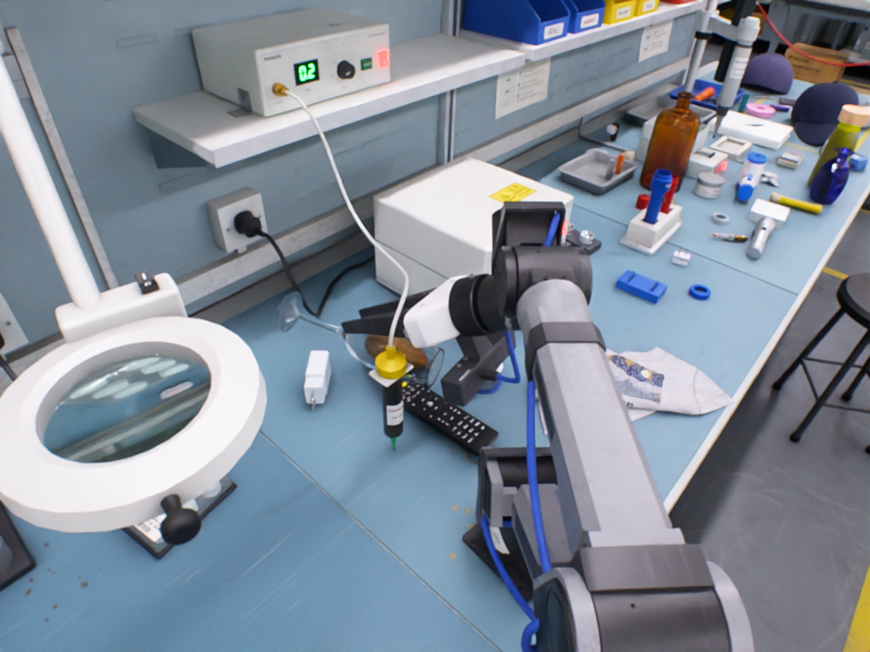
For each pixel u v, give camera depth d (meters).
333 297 0.979
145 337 0.344
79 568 0.596
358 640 0.551
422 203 0.885
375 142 1.033
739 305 0.996
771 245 1.160
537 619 0.311
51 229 0.337
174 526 0.252
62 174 0.661
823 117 1.601
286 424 0.759
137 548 0.616
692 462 0.733
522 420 0.777
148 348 0.347
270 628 0.557
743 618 0.251
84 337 0.344
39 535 0.623
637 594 0.259
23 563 0.585
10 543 0.601
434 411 0.760
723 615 0.254
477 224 0.839
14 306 0.692
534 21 0.959
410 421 0.770
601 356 0.379
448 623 0.567
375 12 0.904
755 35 1.208
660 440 0.756
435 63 0.875
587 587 0.260
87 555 0.607
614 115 1.742
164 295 0.362
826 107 1.592
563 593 0.264
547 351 0.384
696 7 1.395
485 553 0.620
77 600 0.570
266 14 0.769
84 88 0.644
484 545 0.622
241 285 0.951
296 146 0.908
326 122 0.693
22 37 0.577
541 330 0.397
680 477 0.714
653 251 1.113
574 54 1.415
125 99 0.683
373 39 0.736
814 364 2.032
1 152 0.610
